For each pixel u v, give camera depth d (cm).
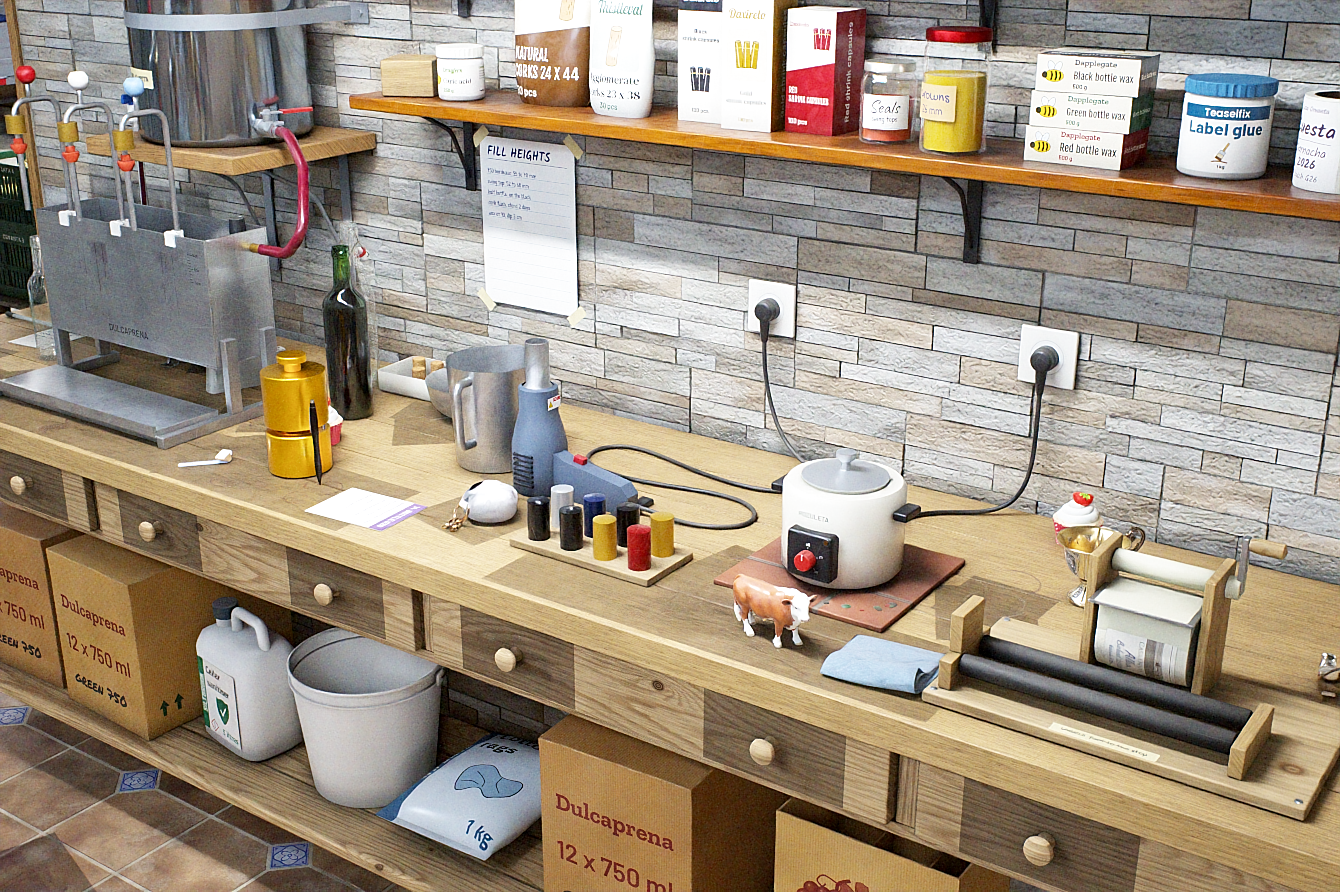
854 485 199.0
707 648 188.5
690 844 221.9
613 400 270.4
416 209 284.9
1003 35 211.5
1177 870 160.5
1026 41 210.0
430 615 220.2
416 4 270.8
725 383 255.6
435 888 250.7
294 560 231.9
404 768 271.1
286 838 297.8
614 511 226.2
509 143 266.7
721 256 248.6
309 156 272.5
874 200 229.8
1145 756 162.2
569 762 229.9
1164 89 201.2
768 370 250.0
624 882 231.2
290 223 305.9
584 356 271.4
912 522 224.9
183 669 295.9
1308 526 206.7
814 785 185.7
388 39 277.1
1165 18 198.3
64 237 275.5
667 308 258.1
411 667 286.9
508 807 257.8
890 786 179.8
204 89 263.7
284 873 287.4
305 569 231.0
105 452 252.5
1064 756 165.4
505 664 206.9
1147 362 213.0
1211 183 184.4
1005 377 225.8
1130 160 194.4
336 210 297.5
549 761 232.2
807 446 249.8
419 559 213.0
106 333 276.5
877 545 198.8
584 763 228.2
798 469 206.6
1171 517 217.3
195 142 267.0
